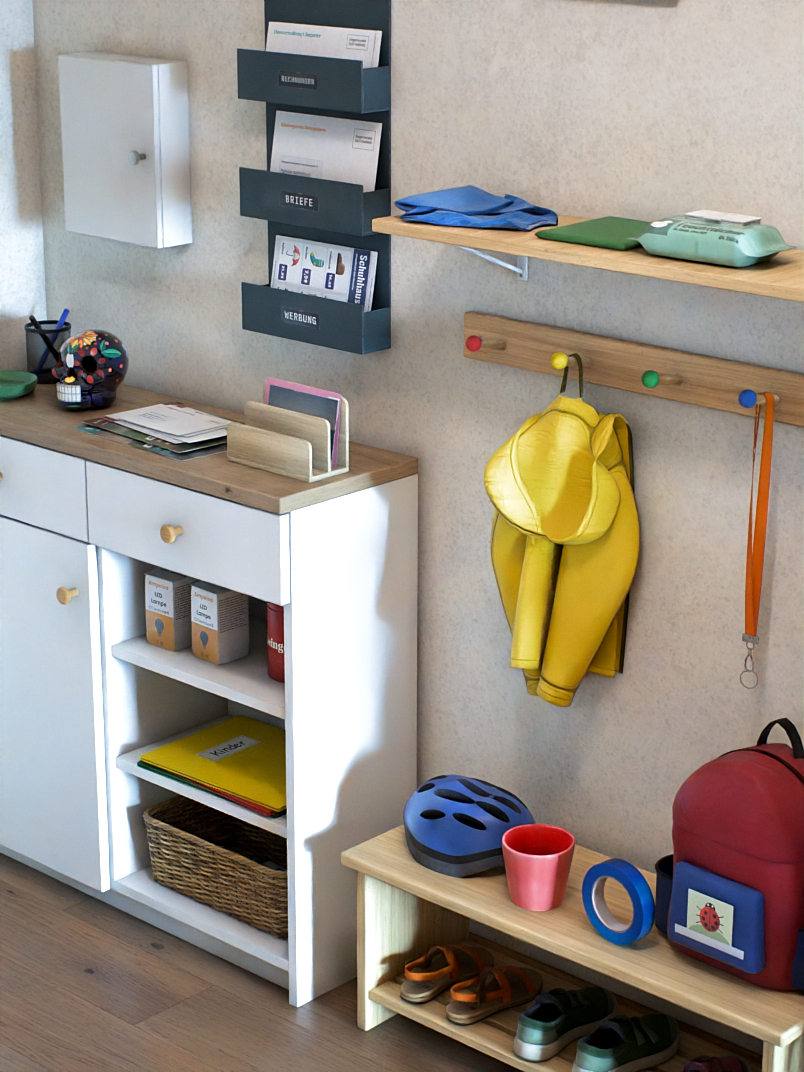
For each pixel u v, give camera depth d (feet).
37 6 12.952
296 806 11.475
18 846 13.120
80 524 12.044
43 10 12.924
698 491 10.509
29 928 12.646
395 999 11.435
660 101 10.168
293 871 11.587
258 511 11.055
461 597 11.701
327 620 11.356
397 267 11.491
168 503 11.508
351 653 11.545
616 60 10.283
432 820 11.118
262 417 11.482
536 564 10.745
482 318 11.090
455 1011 11.211
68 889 13.103
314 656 11.340
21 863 13.426
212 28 12.019
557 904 10.746
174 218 12.363
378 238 11.518
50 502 12.180
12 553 12.520
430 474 11.657
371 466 11.449
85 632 12.225
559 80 10.528
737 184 9.987
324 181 11.408
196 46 12.133
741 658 10.554
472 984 11.372
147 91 12.095
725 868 9.960
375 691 11.749
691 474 10.515
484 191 10.795
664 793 11.059
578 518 10.705
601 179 10.490
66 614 12.306
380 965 11.550
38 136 13.205
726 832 9.915
